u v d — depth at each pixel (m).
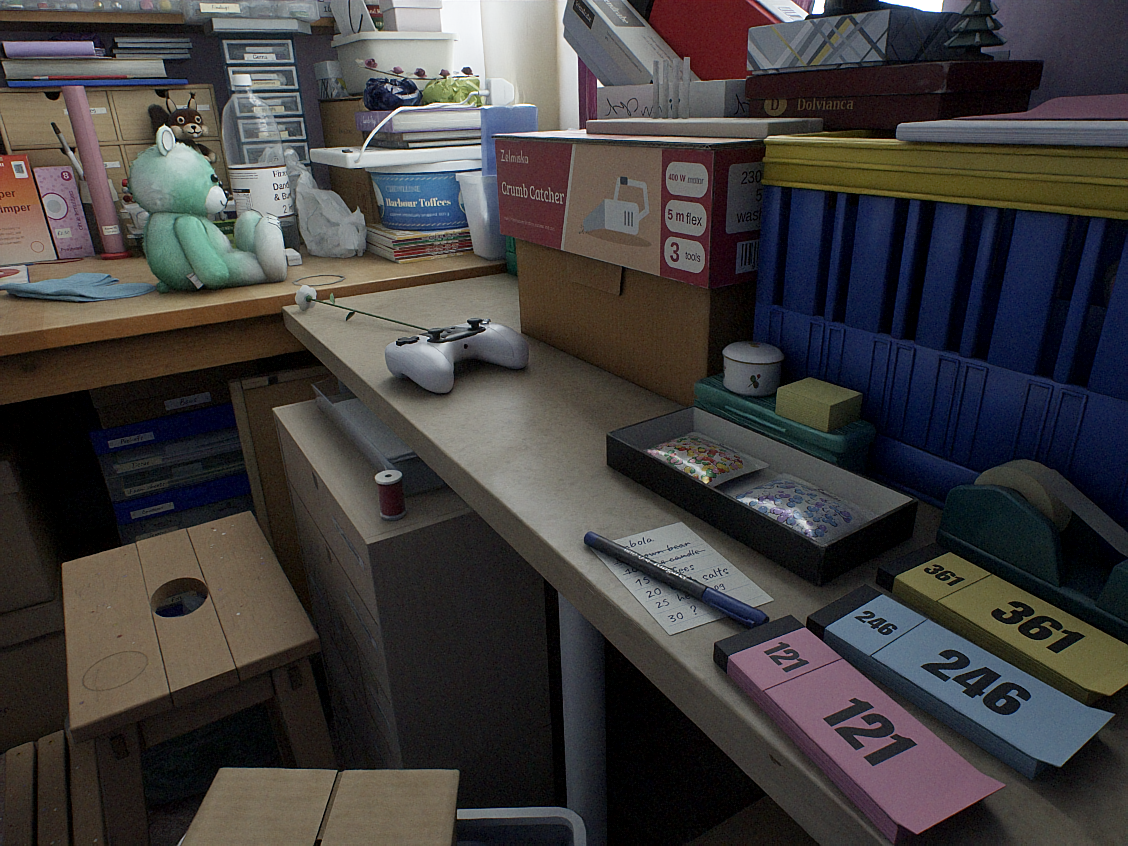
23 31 1.638
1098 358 0.440
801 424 0.587
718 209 0.628
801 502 0.527
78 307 1.148
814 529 0.503
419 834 0.444
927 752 0.337
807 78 0.696
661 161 0.664
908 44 0.637
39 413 1.885
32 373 1.075
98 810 0.911
